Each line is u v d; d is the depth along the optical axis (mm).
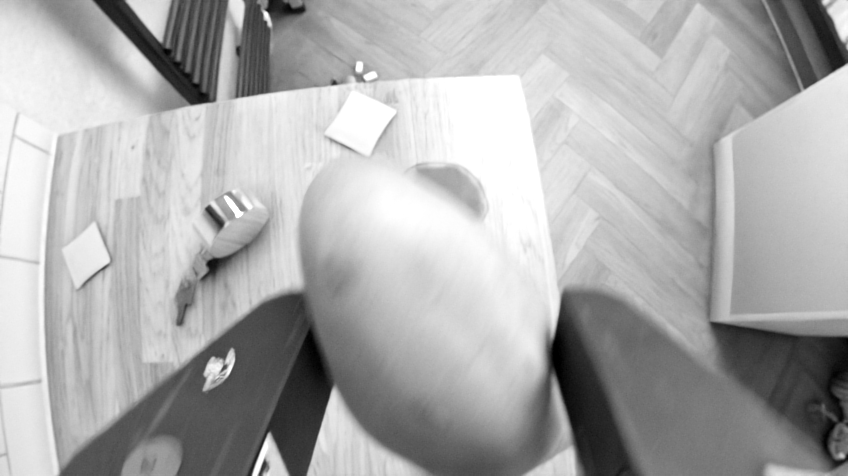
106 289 399
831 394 1346
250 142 443
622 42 1579
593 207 1422
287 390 71
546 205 1411
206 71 762
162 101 744
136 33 518
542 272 437
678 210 1447
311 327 87
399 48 1492
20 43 352
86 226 411
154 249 413
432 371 71
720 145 1473
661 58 1582
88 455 50
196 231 364
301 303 94
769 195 1159
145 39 540
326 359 82
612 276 1379
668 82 1559
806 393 1340
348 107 452
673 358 72
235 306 409
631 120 1504
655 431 57
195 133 441
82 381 376
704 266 1412
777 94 1618
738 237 1294
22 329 348
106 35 538
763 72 1636
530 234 444
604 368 71
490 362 76
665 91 1548
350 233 69
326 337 77
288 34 1478
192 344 397
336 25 1497
